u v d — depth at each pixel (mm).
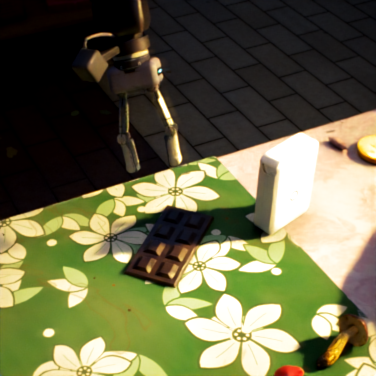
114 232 911
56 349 777
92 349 776
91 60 728
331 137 1044
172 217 918
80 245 894
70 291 838
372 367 756
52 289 840
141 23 772
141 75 799
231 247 889
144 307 819
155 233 900
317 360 754
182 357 767
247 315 810
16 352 774
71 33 2727
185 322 803
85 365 761
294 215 914
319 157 1025
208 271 860
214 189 972
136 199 958
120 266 867
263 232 909
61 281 850
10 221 928
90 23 2737
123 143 843
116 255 881
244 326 798
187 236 892
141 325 799
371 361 762
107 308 819
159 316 809
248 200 955
